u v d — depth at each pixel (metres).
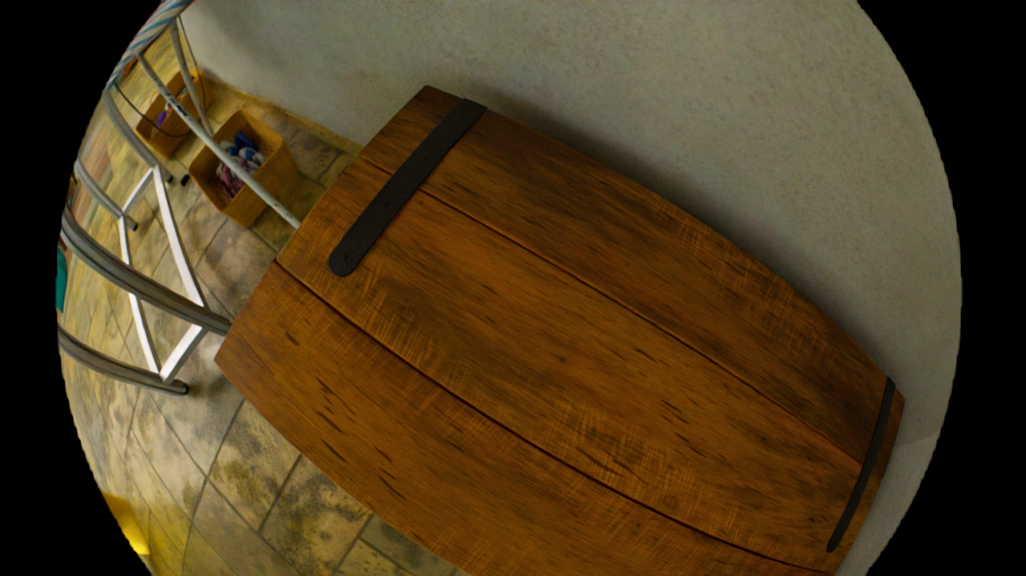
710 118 0.386
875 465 0.334
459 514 0.350
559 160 0.469
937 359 0.294
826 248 0.409
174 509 0.759
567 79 0.467
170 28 0.355
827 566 0.290
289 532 0.788
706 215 0.533
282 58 0.792
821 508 0.329
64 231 0.227
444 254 0.432
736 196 0.462
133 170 1.189
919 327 0.323
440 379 0.392
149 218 1.086
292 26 0.634
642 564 0.329
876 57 0.145
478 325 0.409
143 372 0.690
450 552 0.337
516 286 0.421
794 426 0.368
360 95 0.789
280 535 0.783
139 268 1.019
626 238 0.438
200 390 0.896
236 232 1.048
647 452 0.368
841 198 0.331
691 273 0.425
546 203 0.451
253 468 0.838
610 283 0.422
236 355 0.395
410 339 0.404
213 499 0.795
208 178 1.079
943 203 0.160
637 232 0.440
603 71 0.422
